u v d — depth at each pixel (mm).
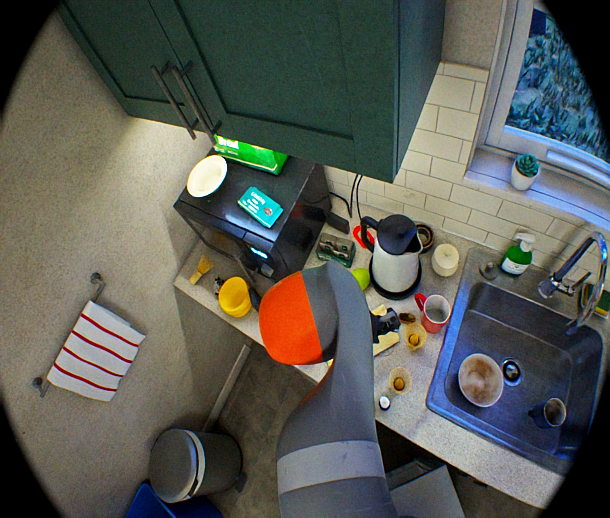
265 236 874
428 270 973
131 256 1040
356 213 1146
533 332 933
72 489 1006
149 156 995
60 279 830
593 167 620
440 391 811
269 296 443
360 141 464
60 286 834
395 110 393
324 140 508
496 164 766
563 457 703
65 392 922
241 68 488
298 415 337
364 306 415
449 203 911
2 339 693
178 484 1225
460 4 499
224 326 1676
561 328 833
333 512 267
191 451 1286
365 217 887
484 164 776
